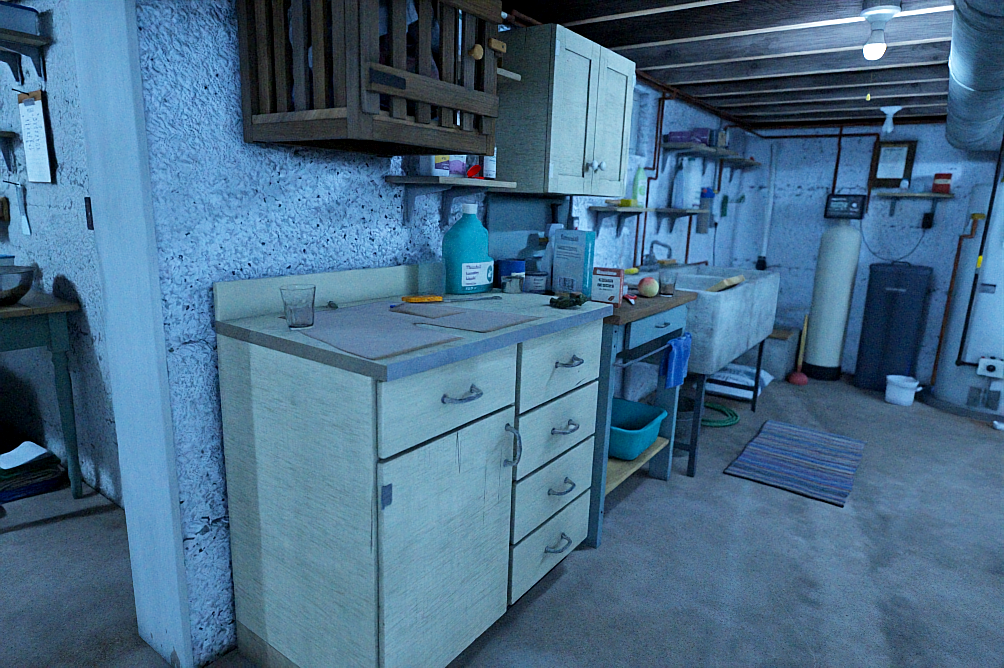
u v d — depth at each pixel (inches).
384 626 48.58
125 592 72.01
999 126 136.86
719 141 146.02
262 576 57.91
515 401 60.62
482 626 61.03
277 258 61.00
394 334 51.88
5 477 90.46
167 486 55.11
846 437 128.94
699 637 68.05
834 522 94.43
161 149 50.35
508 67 80.09
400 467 47.14
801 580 79.27
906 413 147.72
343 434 47.06
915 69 114.52
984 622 72.36
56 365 87.94
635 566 80.98
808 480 108.32
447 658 56.72
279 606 56.92
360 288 68.35
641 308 82.23
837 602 75.06
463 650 64.65
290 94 51.75
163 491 55.77
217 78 53.14
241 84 54.14
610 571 79.67
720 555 84.29
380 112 47.88
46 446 106.63
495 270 89.34
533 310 66.57
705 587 77.06
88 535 83.44
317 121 48.96
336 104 48.03
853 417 143.39
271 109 53.27
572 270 90.03
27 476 92.94
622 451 94.99
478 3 53.21
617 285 80.94
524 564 66.29
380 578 47.89
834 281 168.34
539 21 88.59
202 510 58.62
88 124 53.02
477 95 55.01
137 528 60.73
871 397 159.57
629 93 94.40
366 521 47.08
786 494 103.16
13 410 114.54
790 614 72.50
